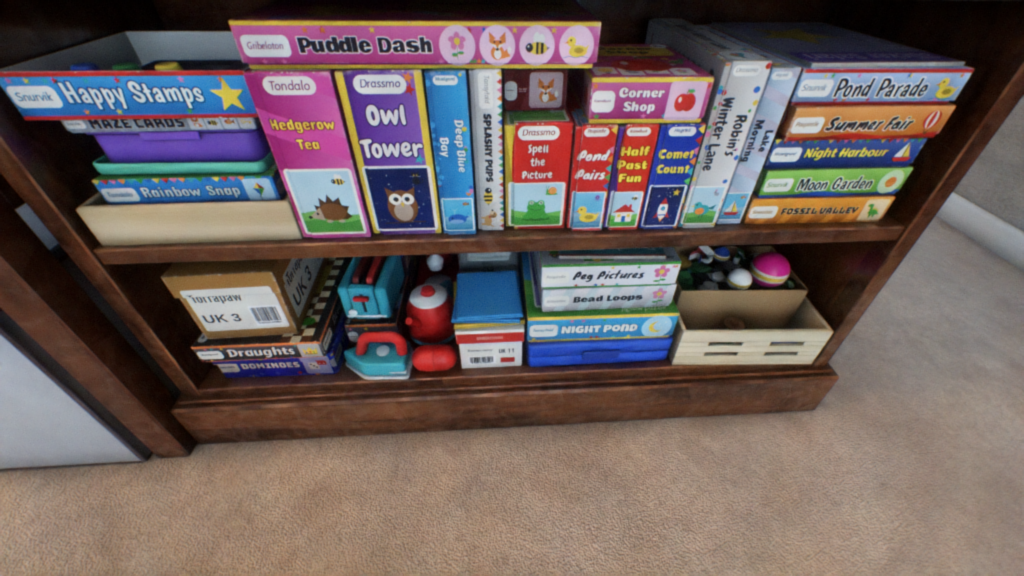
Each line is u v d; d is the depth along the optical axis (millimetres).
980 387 839
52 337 520
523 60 415
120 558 596
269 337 628
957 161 496
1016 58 435
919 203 539
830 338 691
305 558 599
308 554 603
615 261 596
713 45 478
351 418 705
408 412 706
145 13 587
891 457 725
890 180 531
